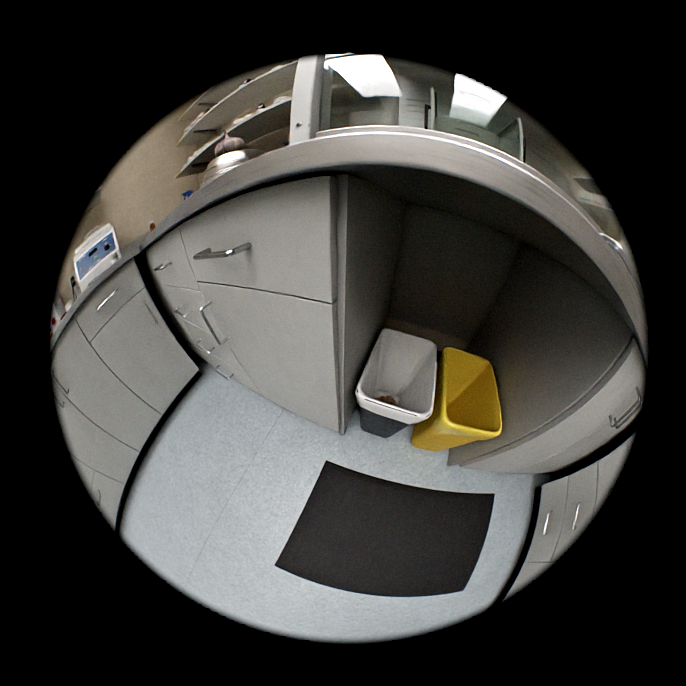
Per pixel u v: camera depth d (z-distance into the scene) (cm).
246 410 80.0
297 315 26.8
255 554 30.3
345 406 53.4
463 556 26.8
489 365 55.5
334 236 17.0
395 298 88.2
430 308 83.8
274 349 37.7
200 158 32.8
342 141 7.1
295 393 52.3
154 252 31.6
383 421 56.5
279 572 25.7
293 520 46.2
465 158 5.3
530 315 37.9
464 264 61.5
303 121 7.5
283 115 22.5
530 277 37.8
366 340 52.9
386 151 7.1
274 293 25.4
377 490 56.6
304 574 26.7
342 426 64.8
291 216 15.6
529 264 37.7
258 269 22.8
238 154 12.5
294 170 9.8
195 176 54.5
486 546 27.0
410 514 48.0
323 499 53.5
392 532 42.9
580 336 16.1
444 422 41.3
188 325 59.1
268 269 22.2
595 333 11.1
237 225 18.1
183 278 33.9
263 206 15.3
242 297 29.1
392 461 66.5
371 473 62.9
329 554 35.6
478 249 54.1
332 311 23.7
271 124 27.6
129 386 38.3
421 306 85.2
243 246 18.9
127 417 35.1
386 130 7.7
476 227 48.3
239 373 66.6
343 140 7.0
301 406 59.8
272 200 14.5
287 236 17.6
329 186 12.2
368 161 8.1
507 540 24.1
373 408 49.0
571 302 19.1
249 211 16.1
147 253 34.5
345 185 13.1
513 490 44.9
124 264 25.0
